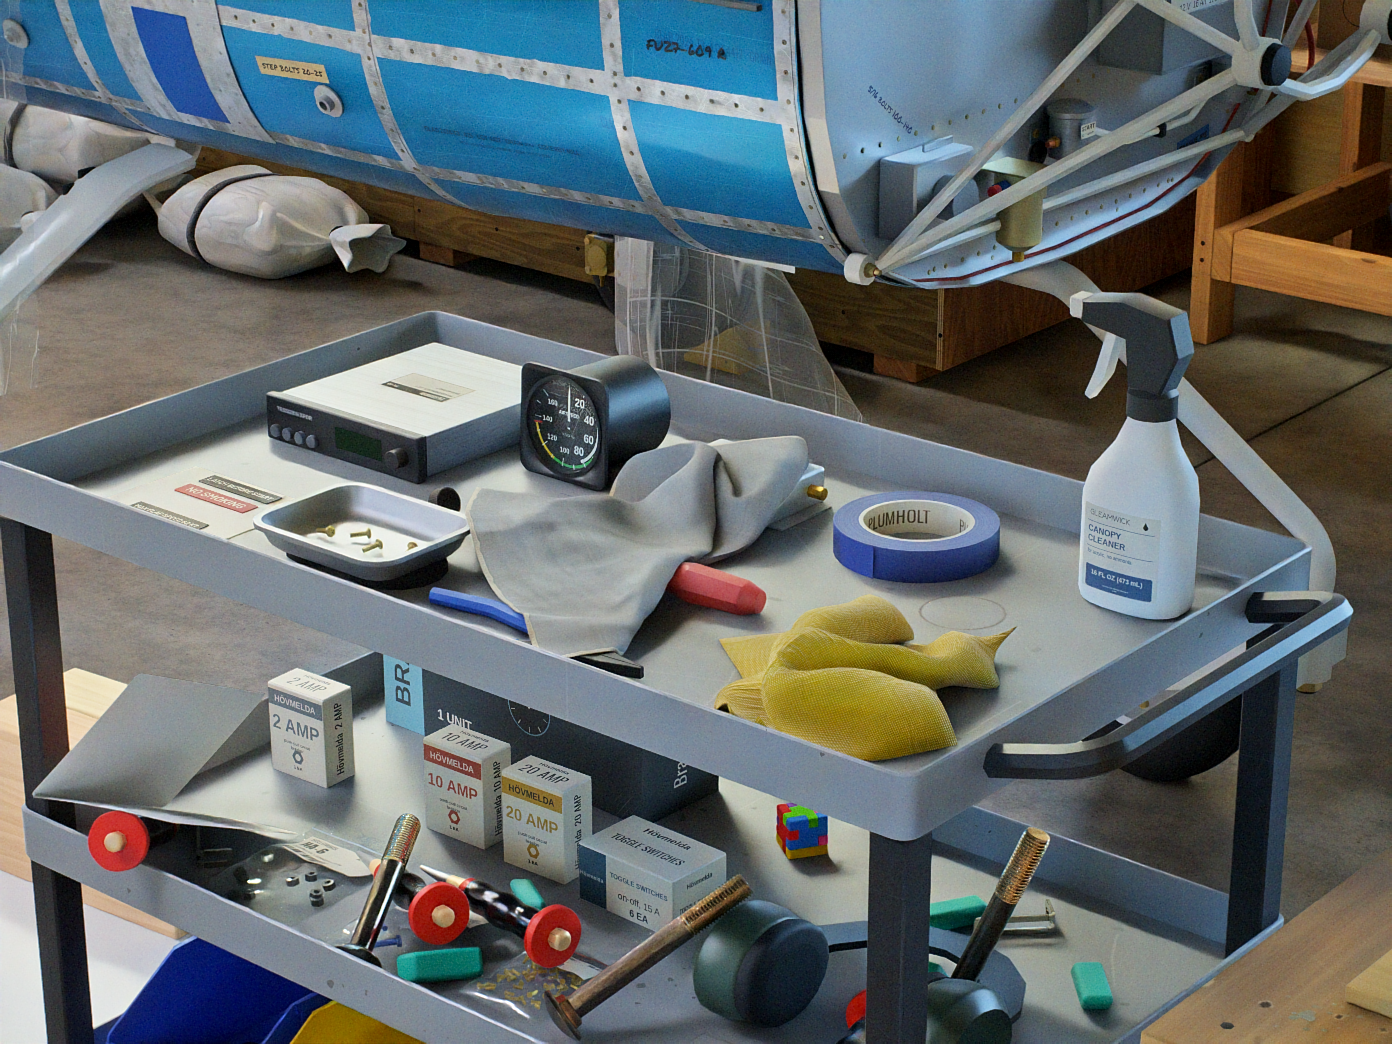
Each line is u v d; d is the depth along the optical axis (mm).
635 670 1976
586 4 3303
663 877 2234
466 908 2212
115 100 3955
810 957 2125
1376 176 5591
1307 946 1736
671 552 2102
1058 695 1865
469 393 2406
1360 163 5613
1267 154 5766
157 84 3840
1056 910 2285
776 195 3285
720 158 3296
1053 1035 2119
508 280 5694
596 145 3396
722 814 2433
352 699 2623
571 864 2324
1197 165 3835
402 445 2312
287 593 2072
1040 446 4850
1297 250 5155
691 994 2171
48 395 5090
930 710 1888
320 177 5930
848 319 5179
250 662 4076
